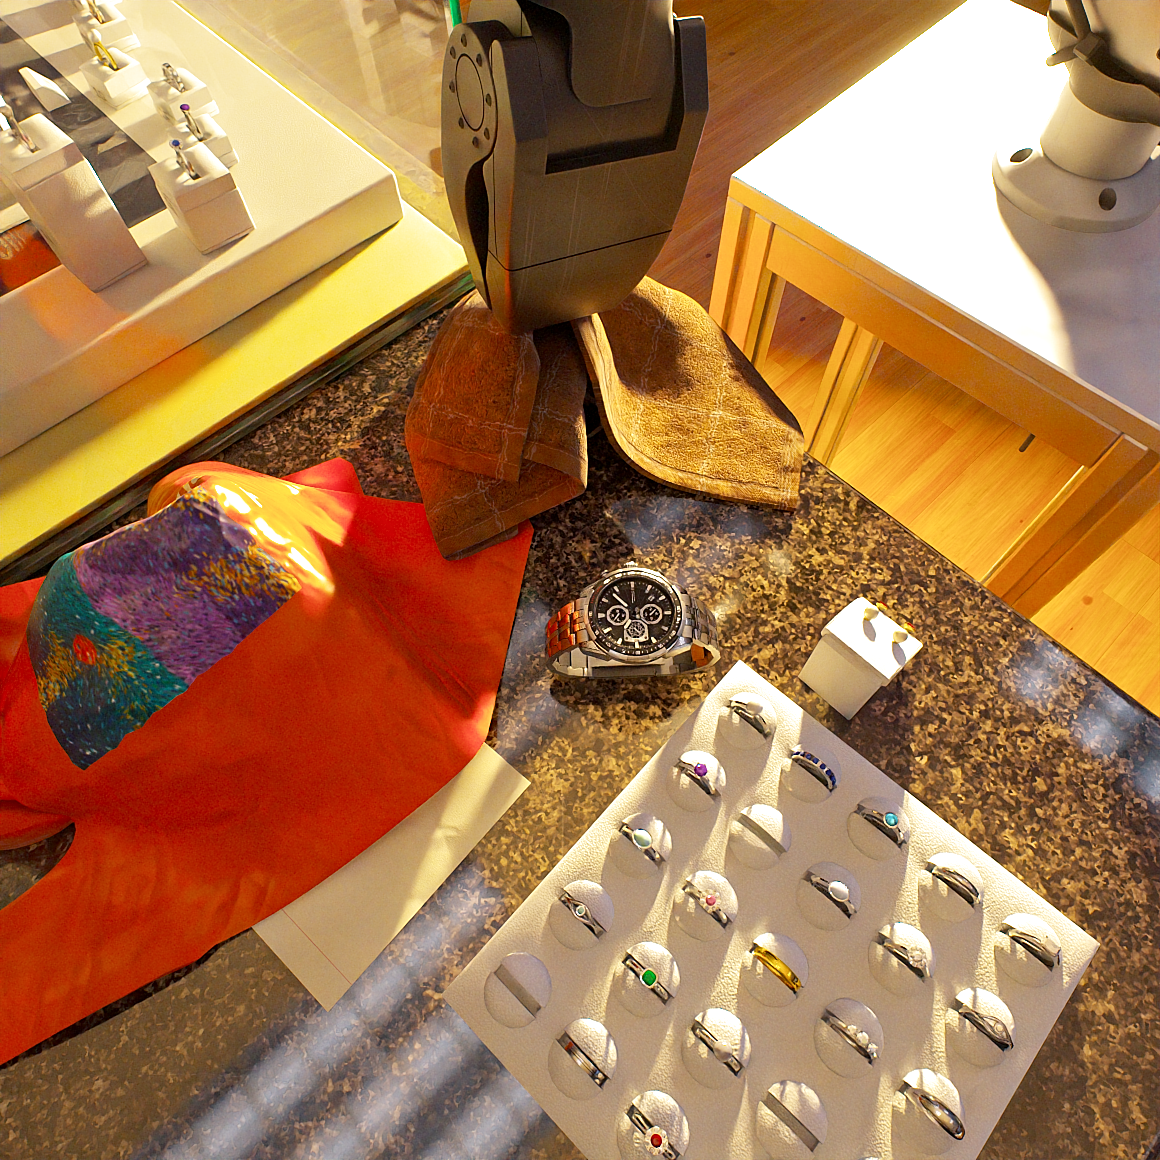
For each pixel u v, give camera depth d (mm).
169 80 534
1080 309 483
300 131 540
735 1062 300
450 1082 331
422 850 373
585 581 437
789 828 348
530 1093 307
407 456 476
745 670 383
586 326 405
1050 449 1598
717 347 502
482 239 352
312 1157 320
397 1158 320
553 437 407
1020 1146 319
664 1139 285
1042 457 1589
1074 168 504
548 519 455
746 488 458
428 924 359
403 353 513
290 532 350
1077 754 391
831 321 1760
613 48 275
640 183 322
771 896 337
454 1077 332
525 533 445
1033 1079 330
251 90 561
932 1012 317
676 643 362
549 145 292
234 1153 321
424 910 361
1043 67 594
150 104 555
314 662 338
